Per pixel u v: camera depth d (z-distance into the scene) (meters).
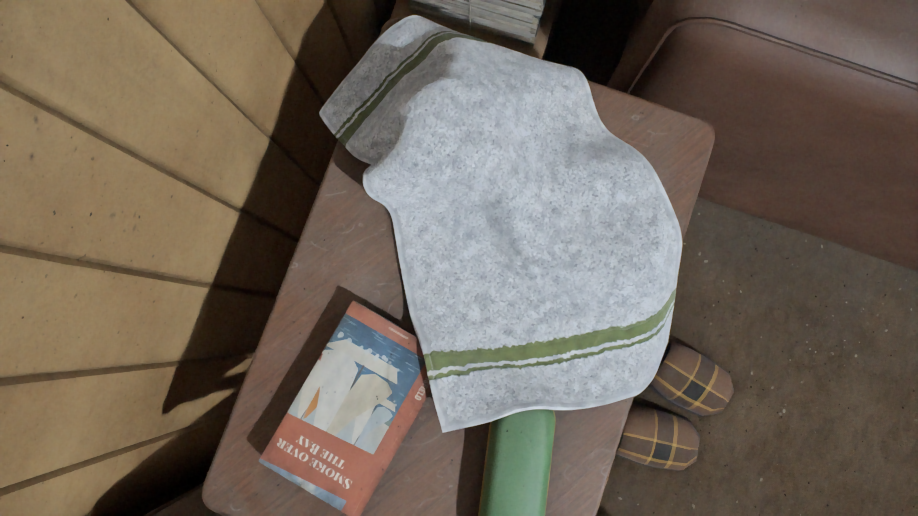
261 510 0.627
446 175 0.585
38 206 0.445
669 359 1.097
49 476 0.575
